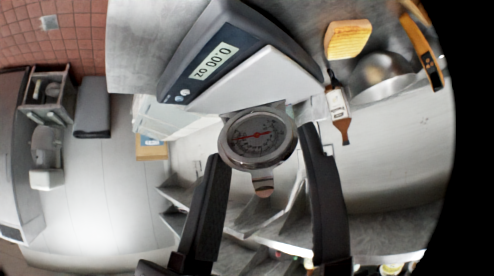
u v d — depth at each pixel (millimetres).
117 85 317
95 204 1453
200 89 271
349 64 267
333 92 389
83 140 1549
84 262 1067
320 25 168
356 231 246
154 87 363
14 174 578
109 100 1604
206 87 266
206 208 78
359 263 137
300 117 589
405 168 189
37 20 436
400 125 222
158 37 201
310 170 56
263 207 719
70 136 1453
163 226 1849
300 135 71
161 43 216
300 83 231
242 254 765
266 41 151
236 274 571
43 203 1014
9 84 574
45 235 865
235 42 152
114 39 179
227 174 106
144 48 219
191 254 61
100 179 1575
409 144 183
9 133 575
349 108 364
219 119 1026
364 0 79
